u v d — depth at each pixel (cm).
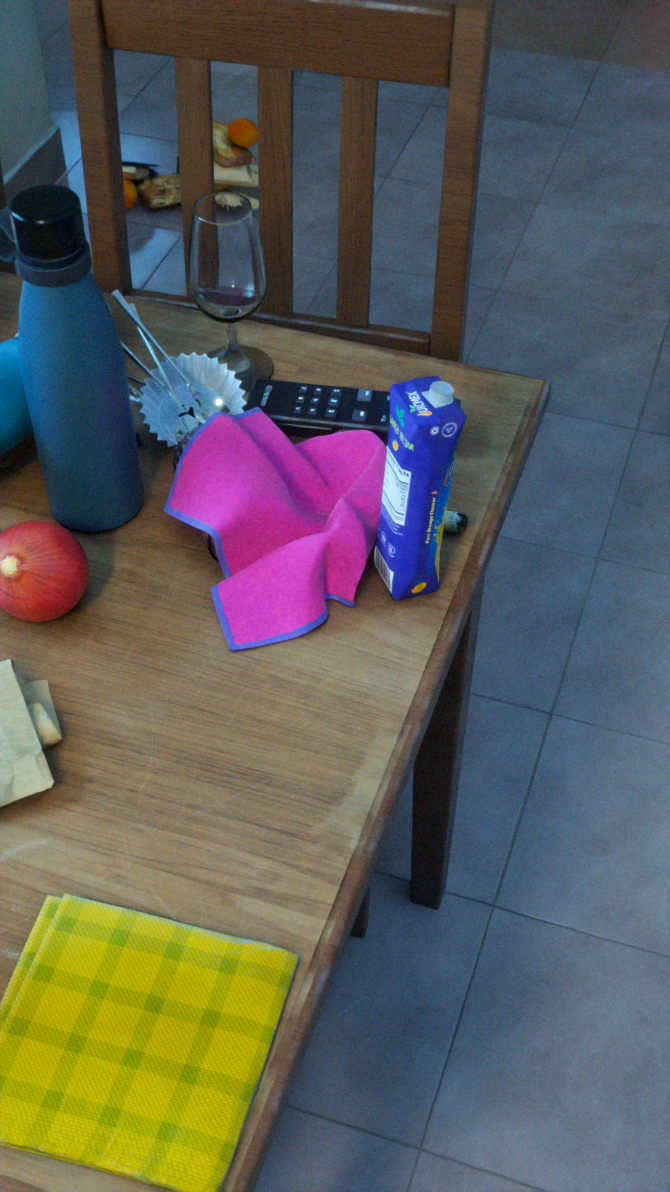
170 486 109.0
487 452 111.3
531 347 243.4
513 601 202.6
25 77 263.1
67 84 310.3
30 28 260.7
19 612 95.4
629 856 173.2
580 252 263.2
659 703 189.6
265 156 142.2
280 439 107.0
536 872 171.8
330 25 131.5
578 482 219.8
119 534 105.4
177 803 88.8
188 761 91.0
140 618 99.6
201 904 83.8
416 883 165.6
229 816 88.1
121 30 137.5
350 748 91.6
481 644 197.1
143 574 102.5
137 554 103.9
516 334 246.0
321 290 255.7
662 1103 151.9
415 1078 154.2
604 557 208.5
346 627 98.8
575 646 196.7
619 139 291.3
